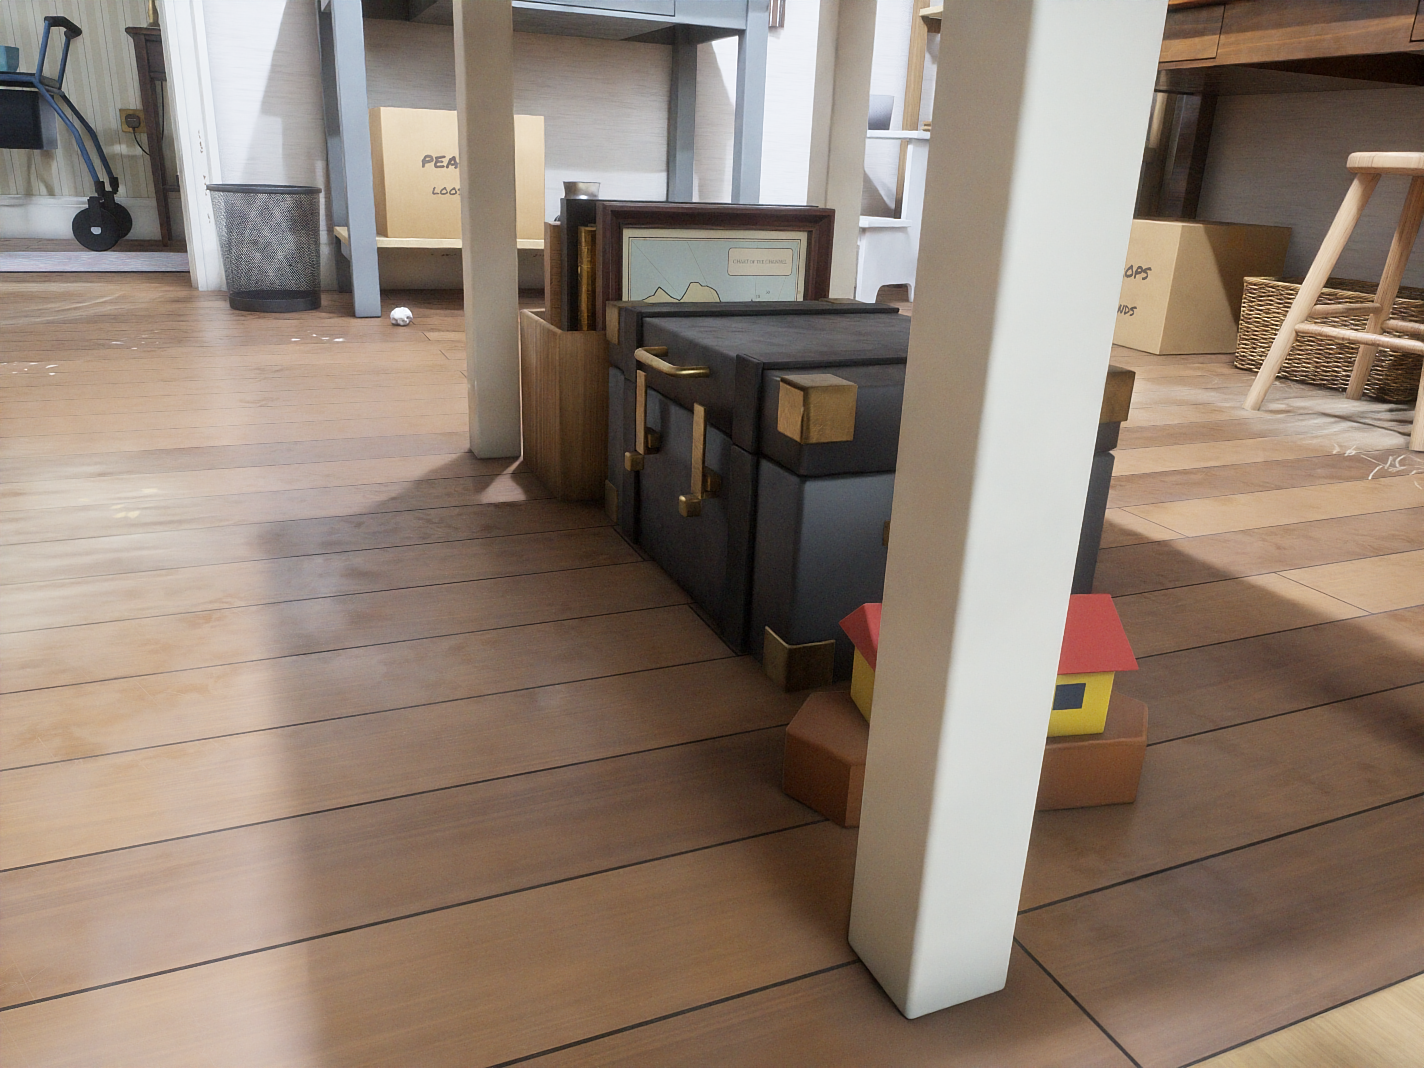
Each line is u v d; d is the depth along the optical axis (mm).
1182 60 2158
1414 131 2388
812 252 1308
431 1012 499
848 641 825
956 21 397
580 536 1133
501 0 1231
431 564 1039
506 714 767
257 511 1166
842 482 774
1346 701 842
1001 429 409
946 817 468
